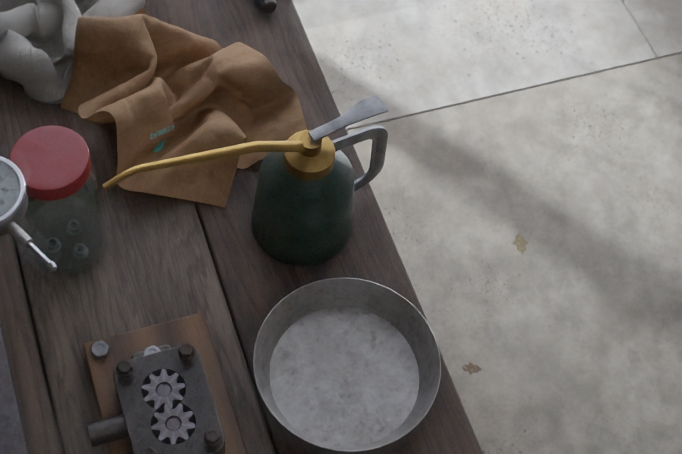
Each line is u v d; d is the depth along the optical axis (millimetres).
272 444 876
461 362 1877
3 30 1000
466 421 901
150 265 948
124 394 828
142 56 986
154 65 987
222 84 1012
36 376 886
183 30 1033
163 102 984
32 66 994
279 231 926
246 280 950
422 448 885
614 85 2232
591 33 2300
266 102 1027
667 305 1974
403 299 907
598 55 2270
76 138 849
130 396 828
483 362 1881
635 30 2317
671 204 2091
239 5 1112
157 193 965
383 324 923
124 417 819
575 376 1884
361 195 1006
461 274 1967
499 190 2070
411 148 2101
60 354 898
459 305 1934
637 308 1965
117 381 833
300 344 907
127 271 943
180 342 890
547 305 1951
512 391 1858
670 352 1925
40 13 1016
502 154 2114
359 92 2160
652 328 1947
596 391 1872
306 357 901
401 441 887
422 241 1996
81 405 877
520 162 2108
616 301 1968
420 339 904
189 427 820
